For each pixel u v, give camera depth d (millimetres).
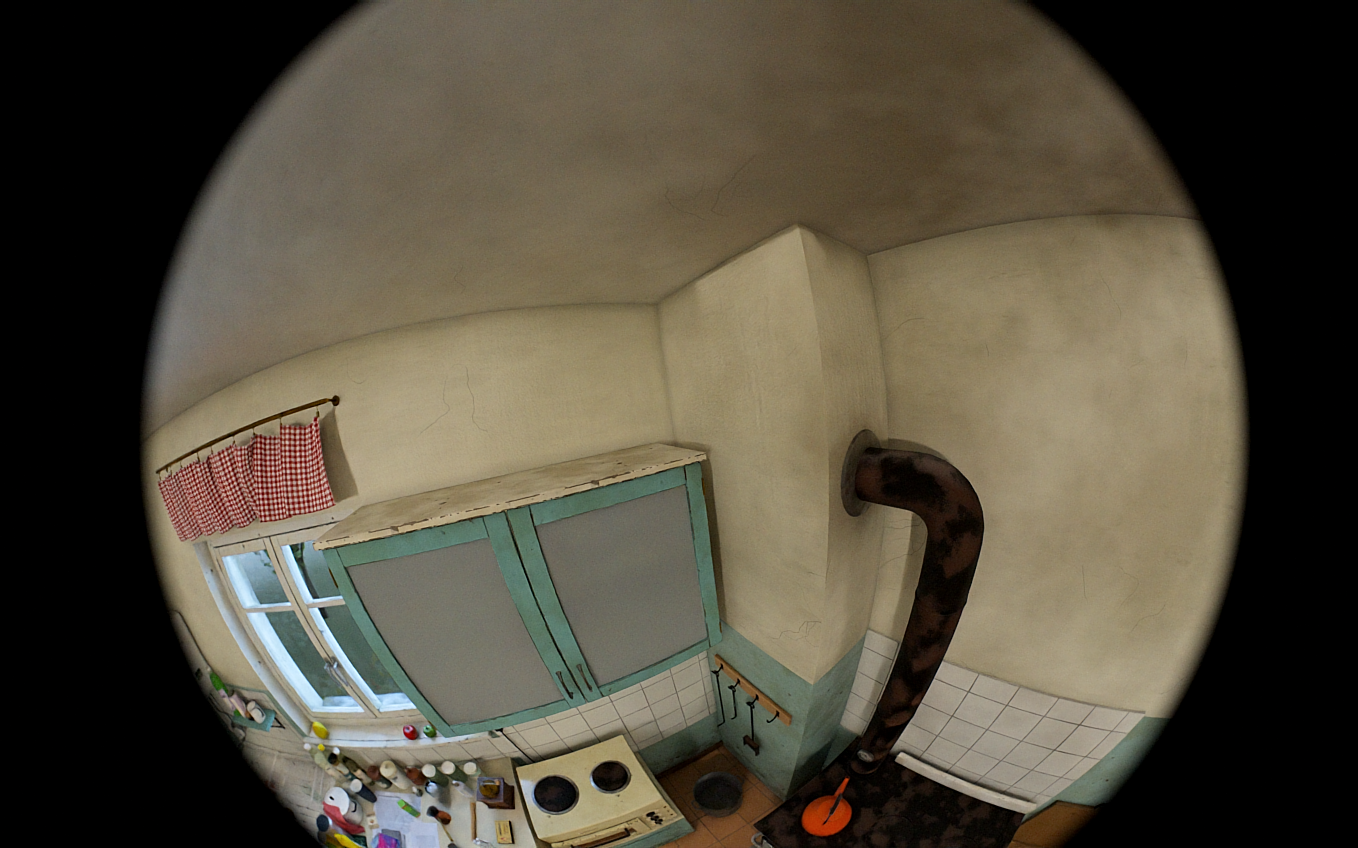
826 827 397
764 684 895
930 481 480
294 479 363
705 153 295
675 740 1213
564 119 194
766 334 648
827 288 554
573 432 909
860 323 629
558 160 260
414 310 536
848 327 599
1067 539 326
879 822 365
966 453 552
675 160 305
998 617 462
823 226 513
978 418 516
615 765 765
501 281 570
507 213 338
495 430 782
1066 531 331
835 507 607
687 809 929
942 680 568
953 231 438
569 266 593
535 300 752
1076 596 278
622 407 989
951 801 300
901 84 128
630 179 335
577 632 691
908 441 683
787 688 786
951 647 571
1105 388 237
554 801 542
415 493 653
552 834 389
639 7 72
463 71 82
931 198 341
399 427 621
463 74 85
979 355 487
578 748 906
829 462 579
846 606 704
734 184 373
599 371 939
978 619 512
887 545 768
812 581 656
